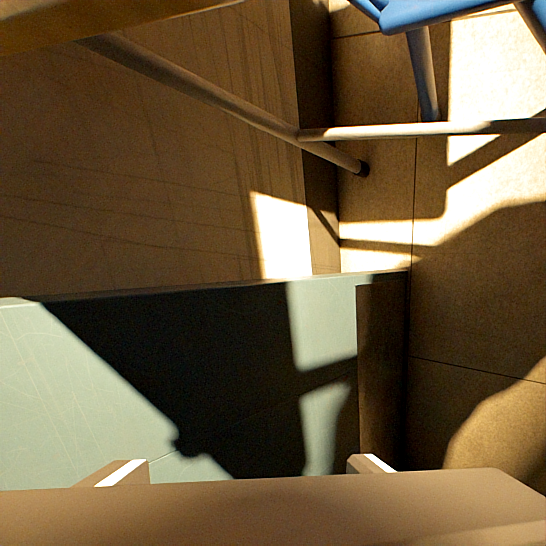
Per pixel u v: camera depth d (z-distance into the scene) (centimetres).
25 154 38.3
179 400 41.0
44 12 10.3
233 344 45.5
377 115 71.2
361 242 83.9
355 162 72.0
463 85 63.3
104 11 10.1
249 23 55.2
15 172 38.0
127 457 37.5
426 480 6.2
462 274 77.1
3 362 27.6
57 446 32.0
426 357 89.4
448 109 65.7
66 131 40.6
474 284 76.9
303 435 62.8
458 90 63.9
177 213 53.0
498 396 85.5
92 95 41.8
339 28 67.7
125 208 47.3
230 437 48.8
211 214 57.4
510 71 59.9
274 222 68.4
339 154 67.6
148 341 36.5
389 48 65.7
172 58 47.7
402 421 101.3
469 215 71.7
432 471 6.7
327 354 63.0
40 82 38.0
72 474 33.5
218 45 52.2
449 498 5.6
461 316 81.1
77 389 32.2
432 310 83.5
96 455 34.9
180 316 38.7
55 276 42.9
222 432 47.4
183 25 47.8
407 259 80.9
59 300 29.8
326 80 70.7
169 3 9.5
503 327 78.2
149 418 38.5
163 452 40.9
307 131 57.3
